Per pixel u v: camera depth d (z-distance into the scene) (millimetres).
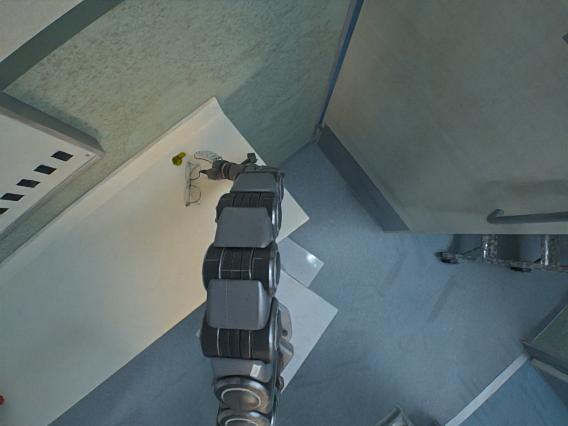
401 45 545
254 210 175
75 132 360
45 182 373
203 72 454
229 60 472
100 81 335
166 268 554
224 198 187
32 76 270
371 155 1001
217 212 181
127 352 536
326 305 610
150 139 514
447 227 852
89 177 482
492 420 1344
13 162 307
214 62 450
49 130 305
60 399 525
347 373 1378
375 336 1398
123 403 1364
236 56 475
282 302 611
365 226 1460
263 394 163
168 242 560
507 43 366
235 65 495
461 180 655
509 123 447
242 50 471
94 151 389
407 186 914
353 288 1425
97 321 543
